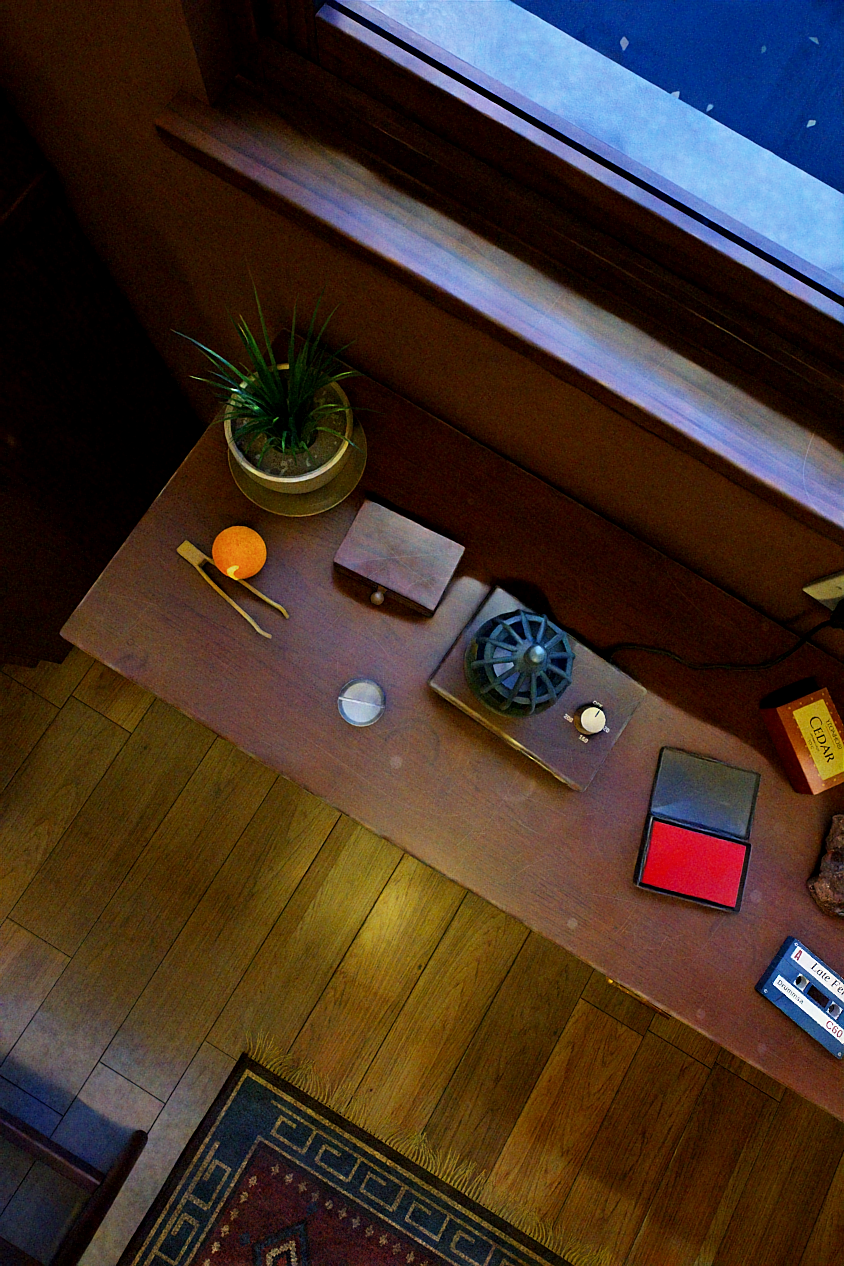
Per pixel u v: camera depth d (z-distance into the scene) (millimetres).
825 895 693
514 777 711
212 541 731
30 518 1074
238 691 705
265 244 662
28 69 619
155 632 709
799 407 520
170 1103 1301
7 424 920
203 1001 1336
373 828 692
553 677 642
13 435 942
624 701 697
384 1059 1342
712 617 758
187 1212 1266
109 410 1106
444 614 736
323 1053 1336
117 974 1333
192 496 737
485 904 1408
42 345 899
